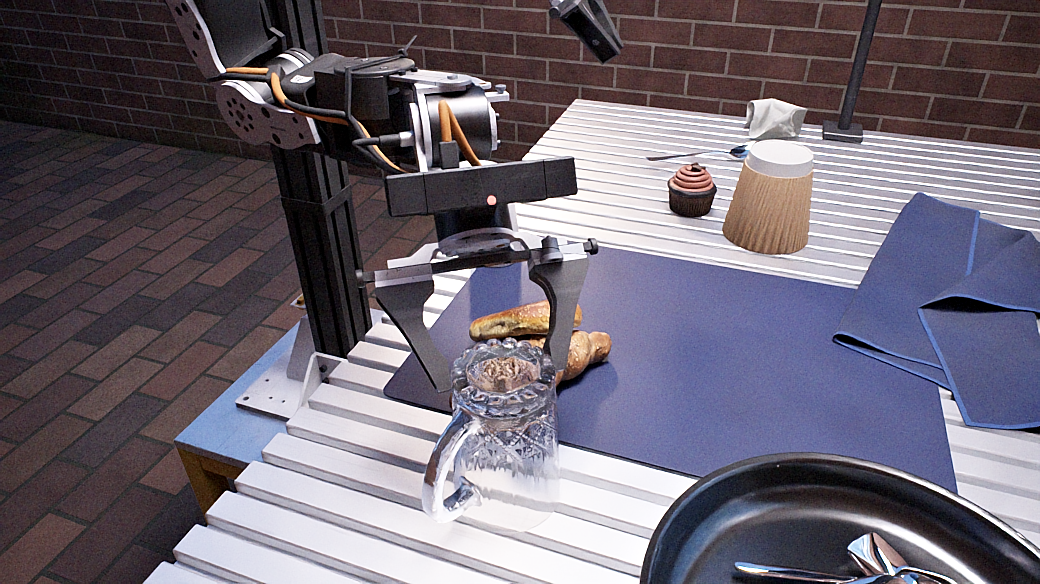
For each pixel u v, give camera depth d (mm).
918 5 1848
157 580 489
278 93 554
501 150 2511
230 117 635
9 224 2486
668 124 1202
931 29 1866
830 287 779
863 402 626
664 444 587
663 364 672
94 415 1678
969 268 804
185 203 2608
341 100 552
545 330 628
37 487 1497
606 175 1033
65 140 3141
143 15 2750
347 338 958
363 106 543
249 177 2792
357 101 543
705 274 804
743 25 2020
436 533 518
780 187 805
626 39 2155
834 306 748
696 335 709
